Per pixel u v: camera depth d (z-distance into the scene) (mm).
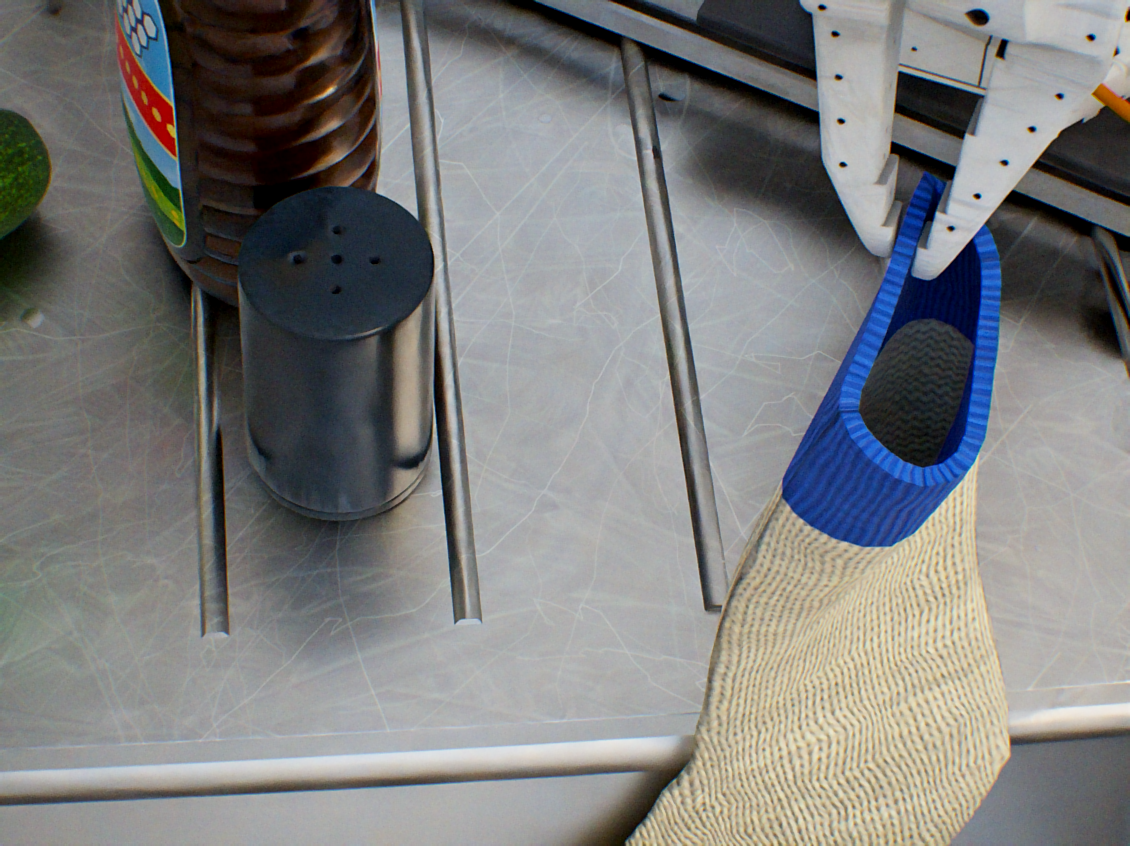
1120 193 775
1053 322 766
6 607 692
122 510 711
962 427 550
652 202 779
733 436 737
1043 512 728
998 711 681
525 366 746
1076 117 753
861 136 539
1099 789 722
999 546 721
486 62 810
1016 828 736
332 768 672
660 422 738
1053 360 758
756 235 778
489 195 780
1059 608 711
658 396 743
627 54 812
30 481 714
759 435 737
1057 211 790
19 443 721
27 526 706
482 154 789
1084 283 775
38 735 671
